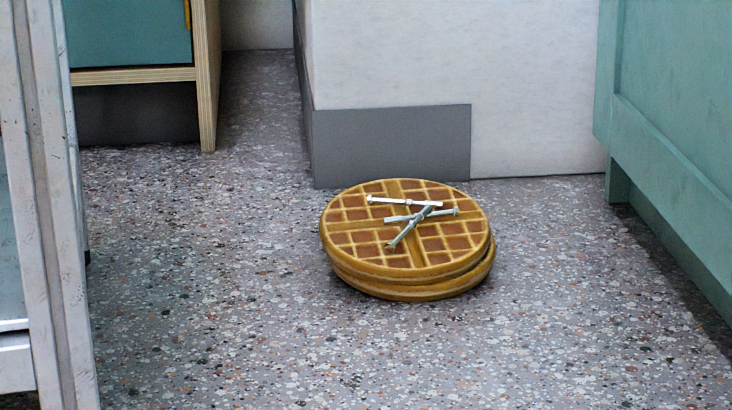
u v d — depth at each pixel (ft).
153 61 5.047
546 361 3.447
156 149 5.268
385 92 4.661
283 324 3.693
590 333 3.600
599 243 4.222
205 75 5.091
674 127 3.667
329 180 4.766
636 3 3.973
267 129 5.501
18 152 2.469
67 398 2.730
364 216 4.015
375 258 3.804
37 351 2.644
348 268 3.819
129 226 4.450
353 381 3.362
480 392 3.293
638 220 4.411
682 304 3.766
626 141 4.083
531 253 4.154
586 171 4.865
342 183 4.776
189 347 3.565
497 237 4.289
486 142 4.778
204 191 4.774
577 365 3.421
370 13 4.536
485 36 4.611
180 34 5.014
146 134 5.337
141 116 5.303
